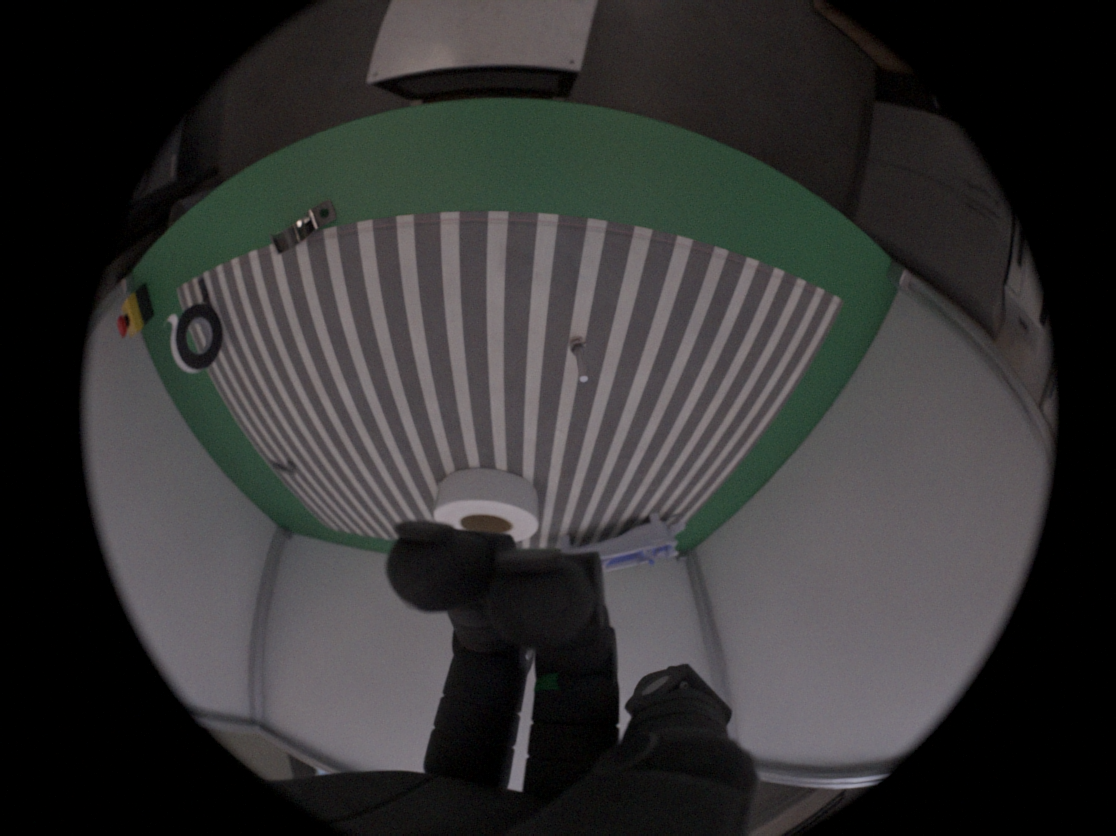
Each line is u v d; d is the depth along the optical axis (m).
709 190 0.178
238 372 0.232
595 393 0.320
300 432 0.321
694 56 0.372
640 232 0.204
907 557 0.185
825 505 0.372
